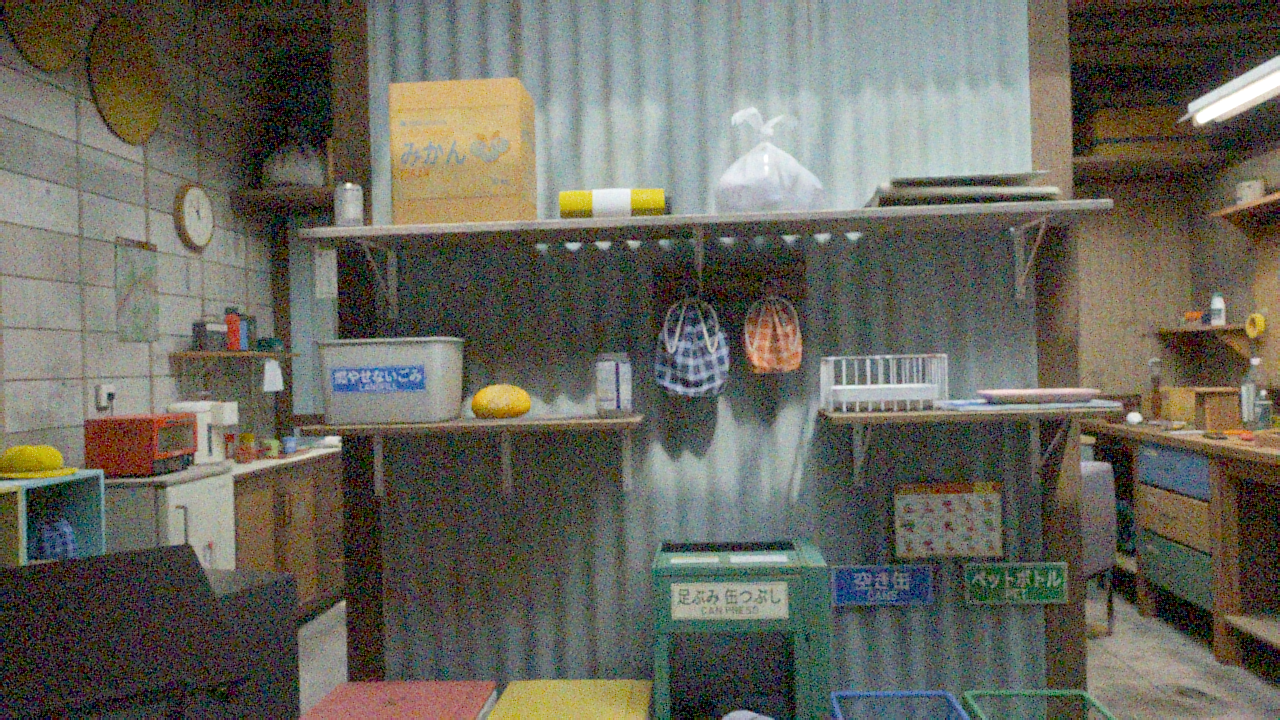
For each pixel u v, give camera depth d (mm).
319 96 5614
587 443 2095
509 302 2112
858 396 1864
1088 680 3685
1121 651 4027
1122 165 4907
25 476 3197
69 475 3299
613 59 2086
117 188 4108
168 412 4227
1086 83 5240
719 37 2086
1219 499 3807
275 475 4454
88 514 3453
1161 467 4197
